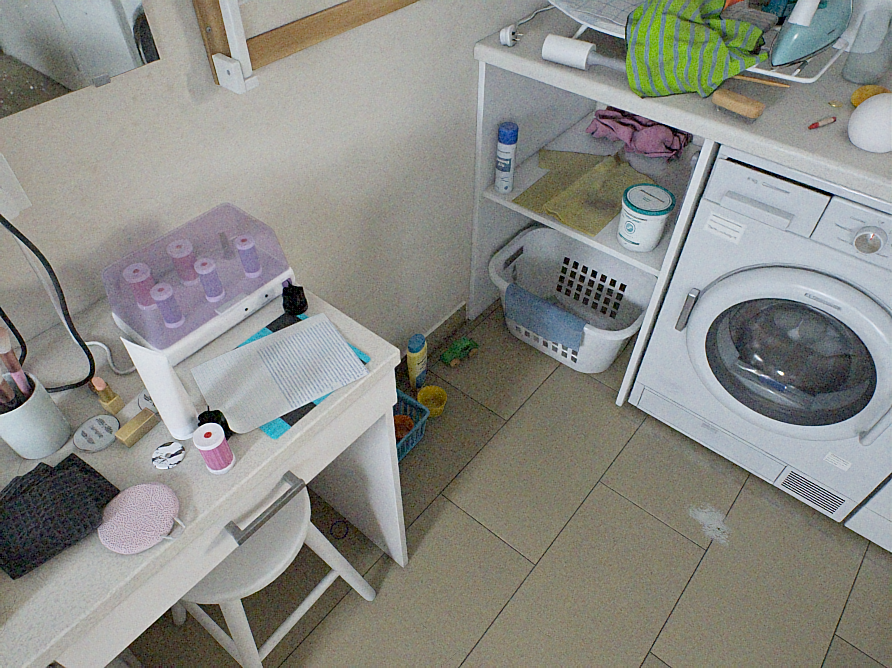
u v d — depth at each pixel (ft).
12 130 2.535
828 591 4.775
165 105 2.987
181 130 3.113
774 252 4.122
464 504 5.278
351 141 4.088
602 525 5.147
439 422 5.855
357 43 3.729
